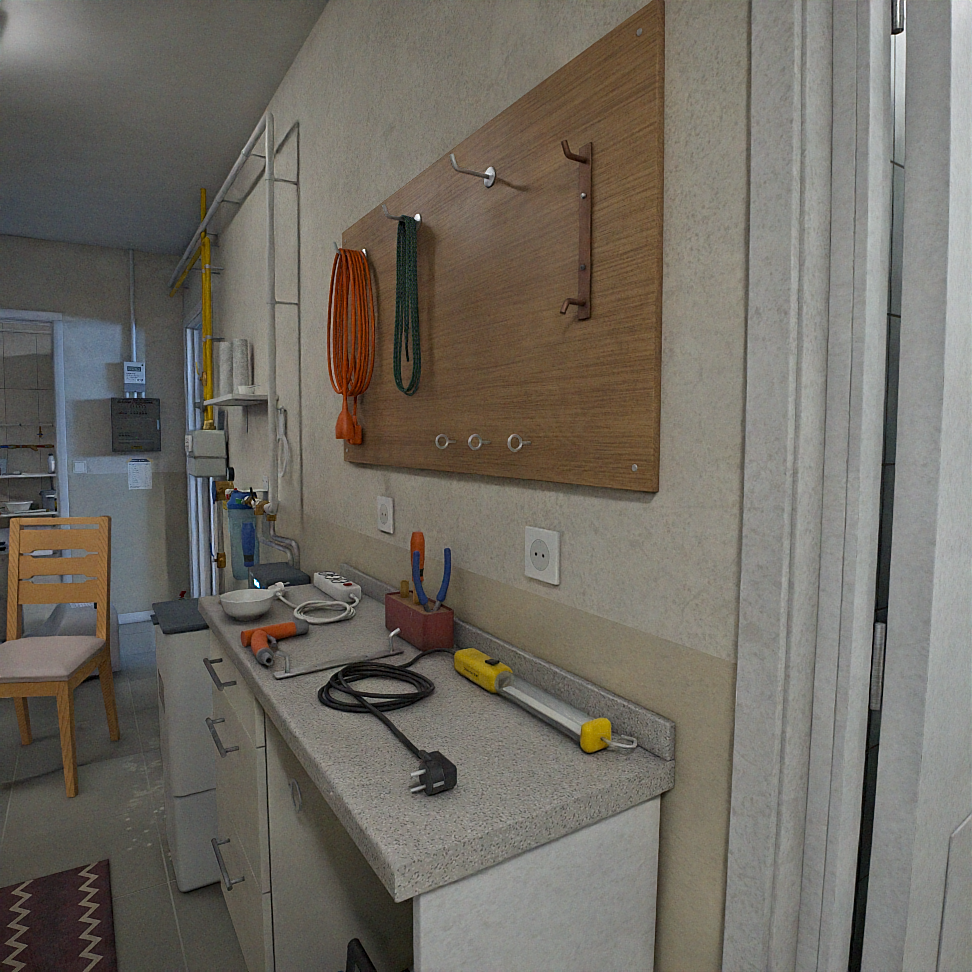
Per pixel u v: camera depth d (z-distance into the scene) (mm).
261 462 2632
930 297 663
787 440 657
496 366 1107
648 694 851
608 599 911
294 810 1262
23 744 2637
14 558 2575
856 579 659
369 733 884
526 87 1030
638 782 778
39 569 2591
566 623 993
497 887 688
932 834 725
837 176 657
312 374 2021
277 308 2350
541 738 871
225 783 1529
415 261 1315
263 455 2599
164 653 1739
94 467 4246
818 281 660
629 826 793
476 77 1156
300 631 1305
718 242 733
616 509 892
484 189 1120
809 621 688
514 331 1058
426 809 702
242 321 2857
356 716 938
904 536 693
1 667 2217
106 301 4223
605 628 918
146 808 2205
